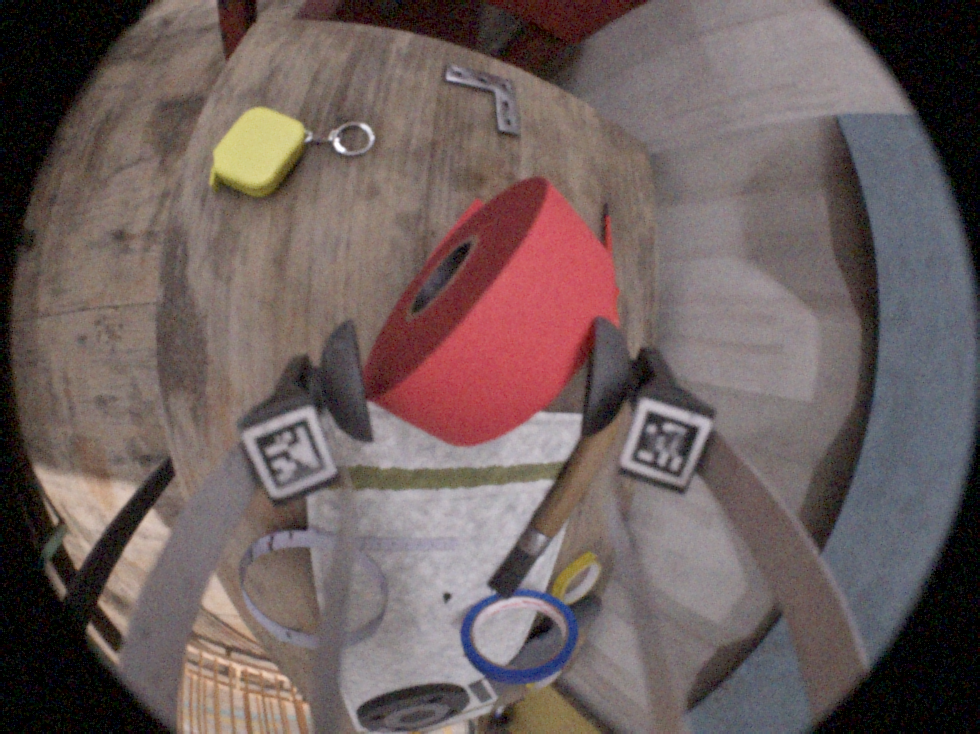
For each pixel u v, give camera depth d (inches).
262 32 3.26
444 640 8.35
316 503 6.07
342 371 2.96
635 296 11.07
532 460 9.12
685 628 10.11
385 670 7.21
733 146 8.08
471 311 2.93
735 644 6.88
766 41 4.27
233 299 4.91
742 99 6.60
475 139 7.15
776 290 8.00
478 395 3.45
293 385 2.55
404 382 3.31
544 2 6.62
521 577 8.39
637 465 2.66
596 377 3.10
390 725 6.63
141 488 9.51
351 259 6.14
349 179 5.80
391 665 7.32
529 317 3.15
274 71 4.03
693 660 8.79
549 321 3.26
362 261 6.27
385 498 6.94
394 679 7.42
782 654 3.84
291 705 25.43
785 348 7.53
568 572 10.93
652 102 11.05
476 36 13.77
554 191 3.60
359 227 6.12
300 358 3.20
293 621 5.73
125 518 6.65
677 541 11.13
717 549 9.38
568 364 3.53
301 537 5.76
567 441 9.78
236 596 4.86
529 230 3.03
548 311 3.23
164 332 4.05
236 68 3.38
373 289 6.48
